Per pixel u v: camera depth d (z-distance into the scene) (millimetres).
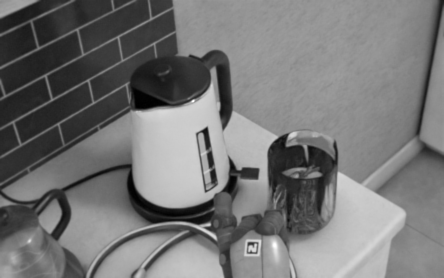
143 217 1068
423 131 2374
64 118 1165
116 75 1209
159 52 1264
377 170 2293
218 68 1072
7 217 875
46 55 1079
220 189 1059
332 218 1052
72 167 1168
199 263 998
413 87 2217
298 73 1665
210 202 1053
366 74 1932
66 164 1174
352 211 1061
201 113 963
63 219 997
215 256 1006
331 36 1702
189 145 977
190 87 951
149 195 1042
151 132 964
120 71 1212
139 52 1226
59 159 1185
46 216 1084
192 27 1312
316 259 993
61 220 998
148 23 1210
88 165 1170
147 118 948
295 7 1532
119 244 1023
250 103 1571
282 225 787
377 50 1916
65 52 1104
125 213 1080
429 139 2373
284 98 1669
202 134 979
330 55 1739
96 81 1181
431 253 2132
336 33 1713
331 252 1002
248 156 1168
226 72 1077
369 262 1080
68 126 1180
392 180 2382
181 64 991
